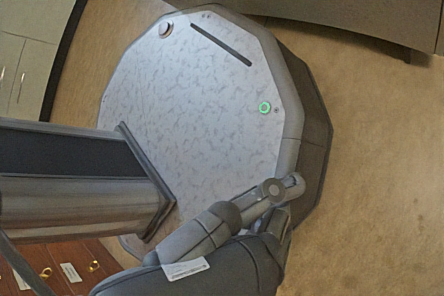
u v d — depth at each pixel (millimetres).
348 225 571
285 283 644
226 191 454
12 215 290
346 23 470
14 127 384
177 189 518
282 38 698
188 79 522
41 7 1240
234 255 156
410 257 475
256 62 438
